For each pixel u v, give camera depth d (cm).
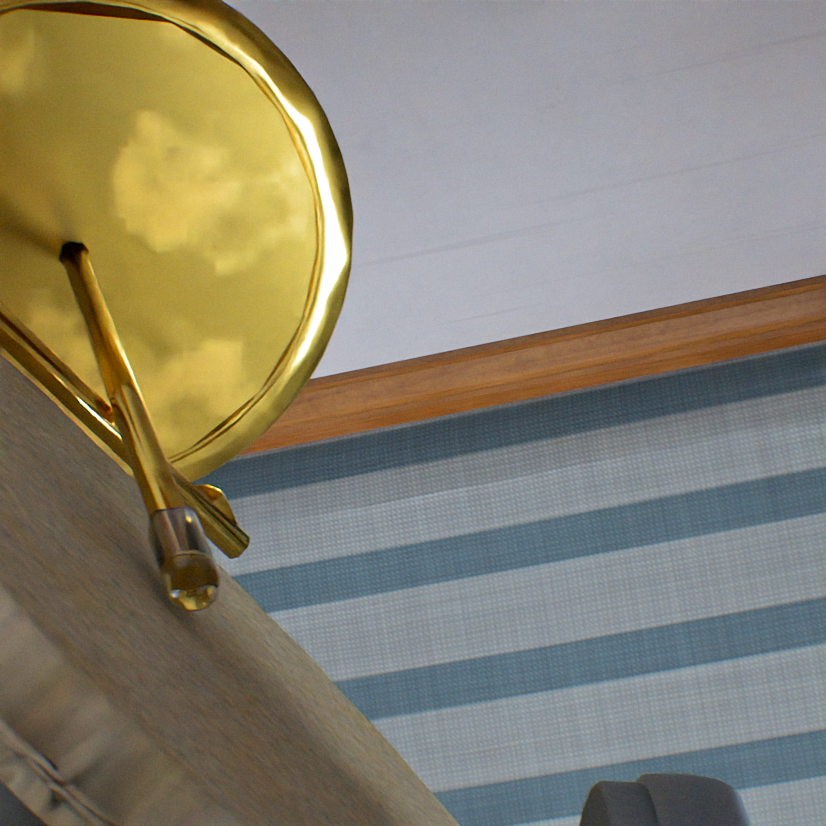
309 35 55.8
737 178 77.9
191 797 9.1
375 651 29.6
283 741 12.6
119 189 20.8
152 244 21.2
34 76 20.0
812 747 27.7
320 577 30.0
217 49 20.5
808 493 28.4
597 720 28.5
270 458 31.1
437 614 29.5
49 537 11.5
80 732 9.0
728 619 28.3
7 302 21.0
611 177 75.1
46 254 20.9
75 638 9.6
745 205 82.3
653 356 103.9
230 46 20.5
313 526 30.2
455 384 103.8
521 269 87.5
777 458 28.6
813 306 99.5
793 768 27.7
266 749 11.8
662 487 29.0
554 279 90.3
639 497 29.0
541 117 66.5
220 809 9.2
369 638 29.7
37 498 12.4
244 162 21.2
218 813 9.2
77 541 12.3
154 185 20.9
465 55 59.4
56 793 8.9
